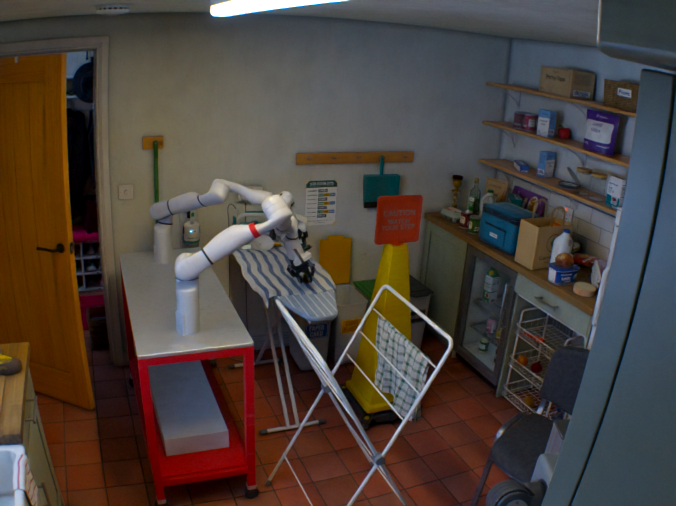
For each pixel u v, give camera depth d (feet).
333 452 9.900
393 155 12.801
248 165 11.692
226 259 12.179
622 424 0.710
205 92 10.867
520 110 13.071
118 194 10.859
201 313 8.397
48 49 9.386
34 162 8.919
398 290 10.118
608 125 10.079
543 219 10.929
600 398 0.759
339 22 11.387
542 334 11.643
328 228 12.855
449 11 6.828
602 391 0.755
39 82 8.436
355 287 13.194
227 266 12.239
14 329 10.261
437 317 13.658
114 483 8.574
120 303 11.580
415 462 9.731
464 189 13.902
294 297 9.017
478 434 10.536
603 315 0.751
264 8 5.095
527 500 3.626
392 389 8.198
